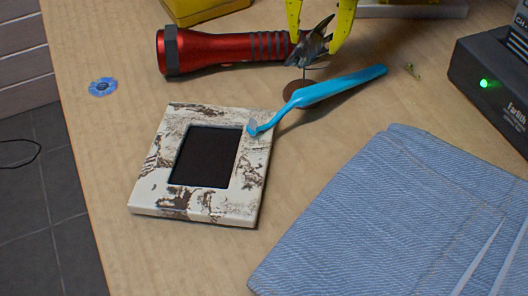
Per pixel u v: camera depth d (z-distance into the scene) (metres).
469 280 0.319
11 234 1.372
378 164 0.375
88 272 1.288
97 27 0.539
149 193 0.365
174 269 0.340
